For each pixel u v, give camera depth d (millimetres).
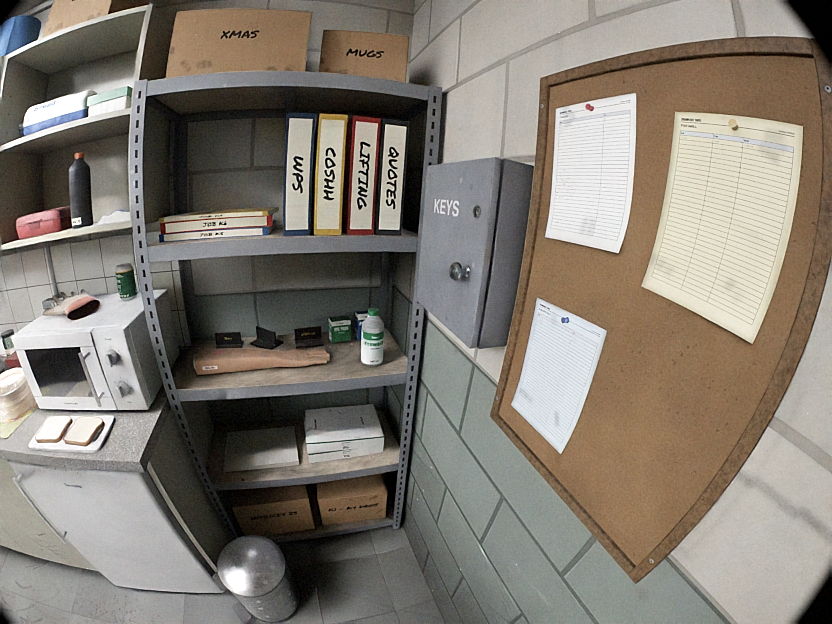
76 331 564
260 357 926
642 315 311
